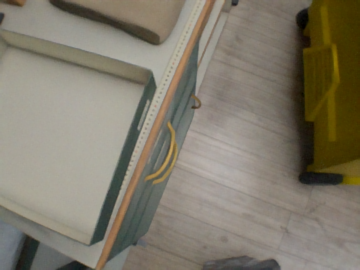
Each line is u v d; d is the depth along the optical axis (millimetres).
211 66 1612
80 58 665
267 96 1574
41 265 1407
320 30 1268
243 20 1656
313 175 1321
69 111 688
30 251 1413
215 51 1626
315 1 1320
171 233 1467
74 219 645
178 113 932
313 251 1426
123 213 652
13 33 635
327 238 1434
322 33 1244
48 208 650
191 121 1453
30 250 1414
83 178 660
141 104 603
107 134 676
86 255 633
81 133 678
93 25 730
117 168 576
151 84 631
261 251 1437
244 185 1497
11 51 723
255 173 1506
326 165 1157
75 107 690
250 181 1500
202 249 1448
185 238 1460
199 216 1477
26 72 710
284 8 1666
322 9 1253
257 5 1673
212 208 1482
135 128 618
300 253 1427
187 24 721
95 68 701
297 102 1564
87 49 718
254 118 1555
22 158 672
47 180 662
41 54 717
